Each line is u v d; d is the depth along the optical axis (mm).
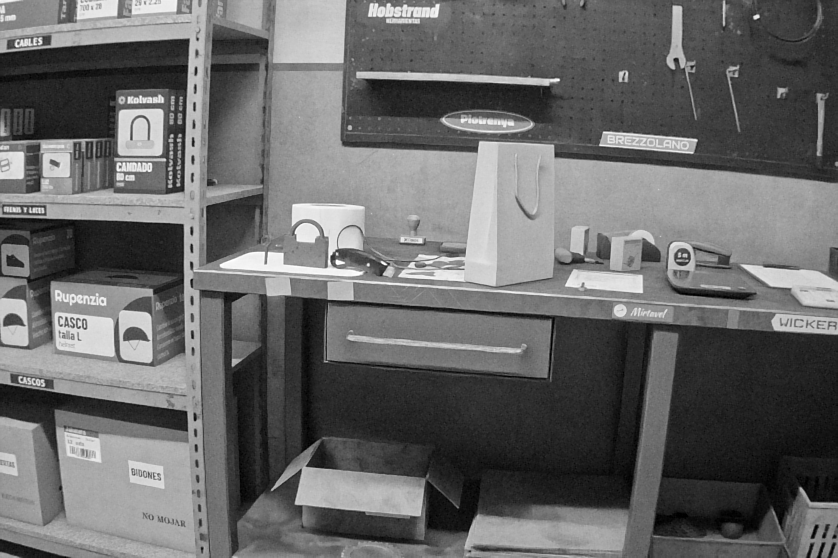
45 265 2118
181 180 1971
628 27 2005
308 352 2314
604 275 1768
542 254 1672
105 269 2241
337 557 1808
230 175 2260
